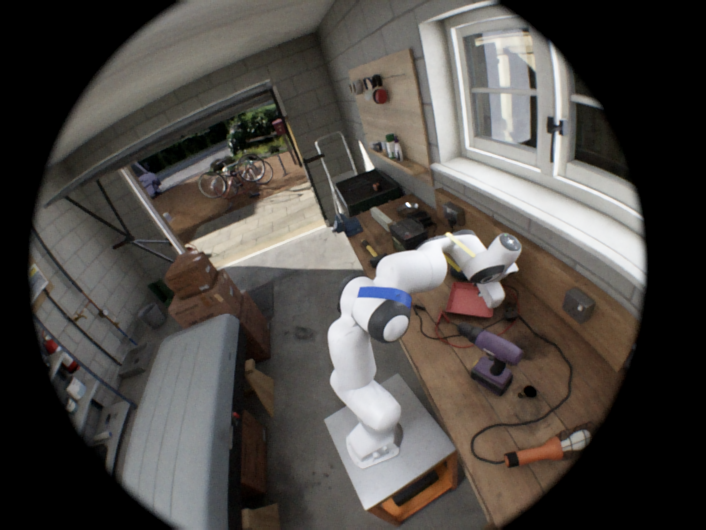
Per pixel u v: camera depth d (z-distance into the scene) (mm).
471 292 1148
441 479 1220
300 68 3010
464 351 960
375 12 1384
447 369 928
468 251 777
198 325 1843
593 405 656
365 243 1690
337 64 2588
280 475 1602
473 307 1085
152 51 1343
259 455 1645
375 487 855
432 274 644
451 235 805
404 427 988
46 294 2187
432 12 954
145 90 2173
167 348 1725
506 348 687
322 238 3906
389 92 1681
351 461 948
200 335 1725
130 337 3190
